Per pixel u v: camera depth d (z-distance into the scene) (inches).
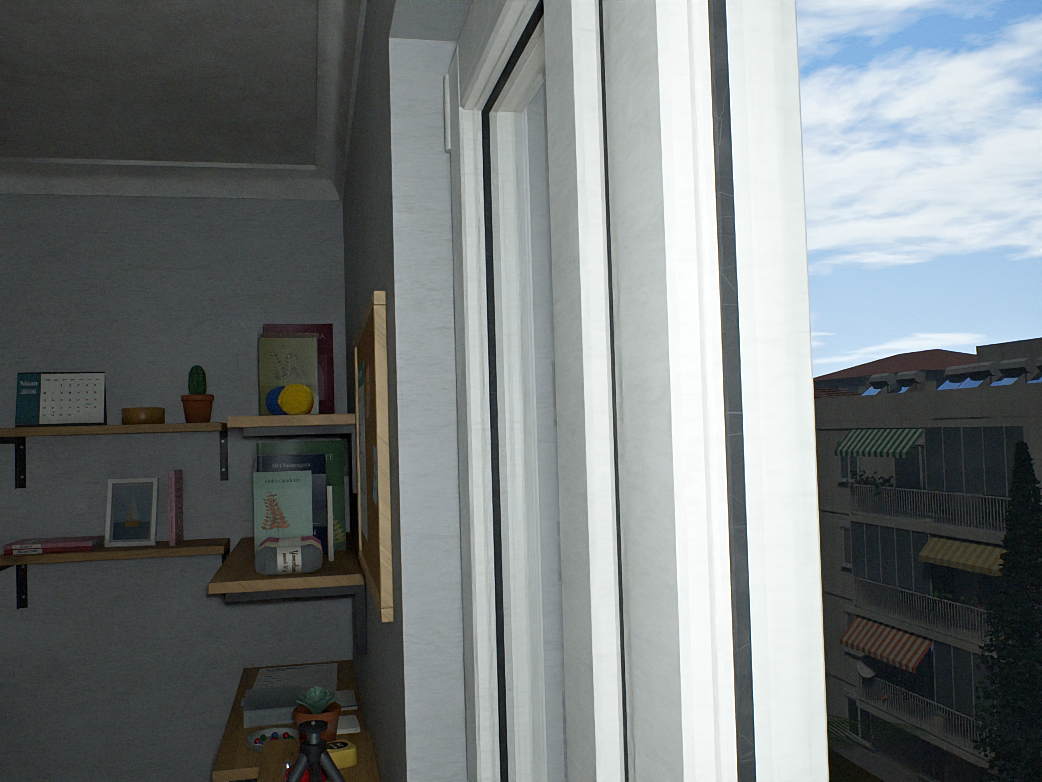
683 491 16.55
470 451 38.84
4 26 67.98
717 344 16.79
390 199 44.70
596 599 21.78
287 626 105.89
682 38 16.91
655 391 17.46
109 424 102.77
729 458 16.58
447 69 44.41
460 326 40.23
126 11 66.34
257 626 105.18
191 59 75.21
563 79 23.27
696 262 16.77
